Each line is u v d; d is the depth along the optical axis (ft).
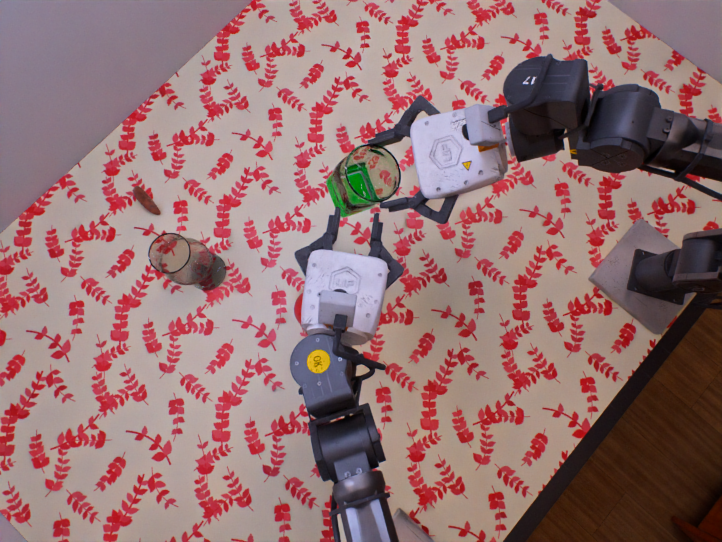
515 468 2.647
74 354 2.741
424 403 2.705
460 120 1.782
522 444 2.670
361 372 2.733
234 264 2.841
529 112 1.508
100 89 2.690
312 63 3.081
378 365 1.459
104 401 2.696
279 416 2.687
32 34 2.185
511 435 2.678
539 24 3.141
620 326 2.791
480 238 2.880
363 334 1.765
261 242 2.866
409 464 2.646
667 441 5.038
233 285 2.818
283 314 2.790
